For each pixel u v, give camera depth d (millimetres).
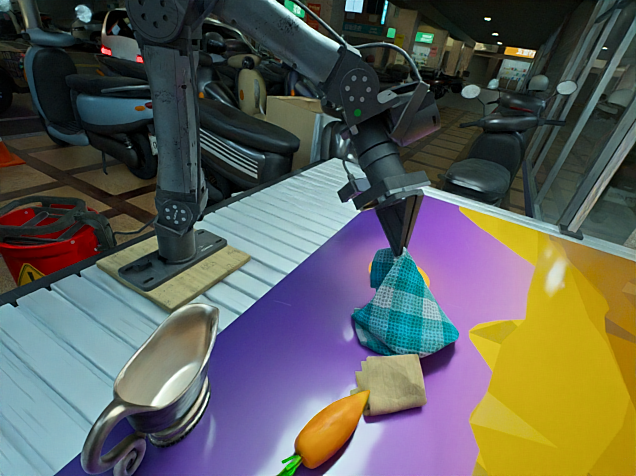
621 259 881
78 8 2812
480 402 440
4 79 4576
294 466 328
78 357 427
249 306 533
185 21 376
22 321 447
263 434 365
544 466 379
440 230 875
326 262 670
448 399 437
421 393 411
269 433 367
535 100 3115
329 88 424
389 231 495
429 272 693
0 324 439
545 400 458
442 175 1548
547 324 601
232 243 683
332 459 353
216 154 2126
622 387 498
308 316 532
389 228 497
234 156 2074
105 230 1484
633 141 826
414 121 448
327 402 409
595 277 777
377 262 518
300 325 512
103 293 514
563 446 404
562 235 966
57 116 3024
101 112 2537
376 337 491
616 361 544
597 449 407
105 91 2440
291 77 4078
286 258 673
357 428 386
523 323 594
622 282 775
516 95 3182
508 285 694
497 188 1537
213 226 729
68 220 1403
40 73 2786
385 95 454
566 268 794
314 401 407
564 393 473
